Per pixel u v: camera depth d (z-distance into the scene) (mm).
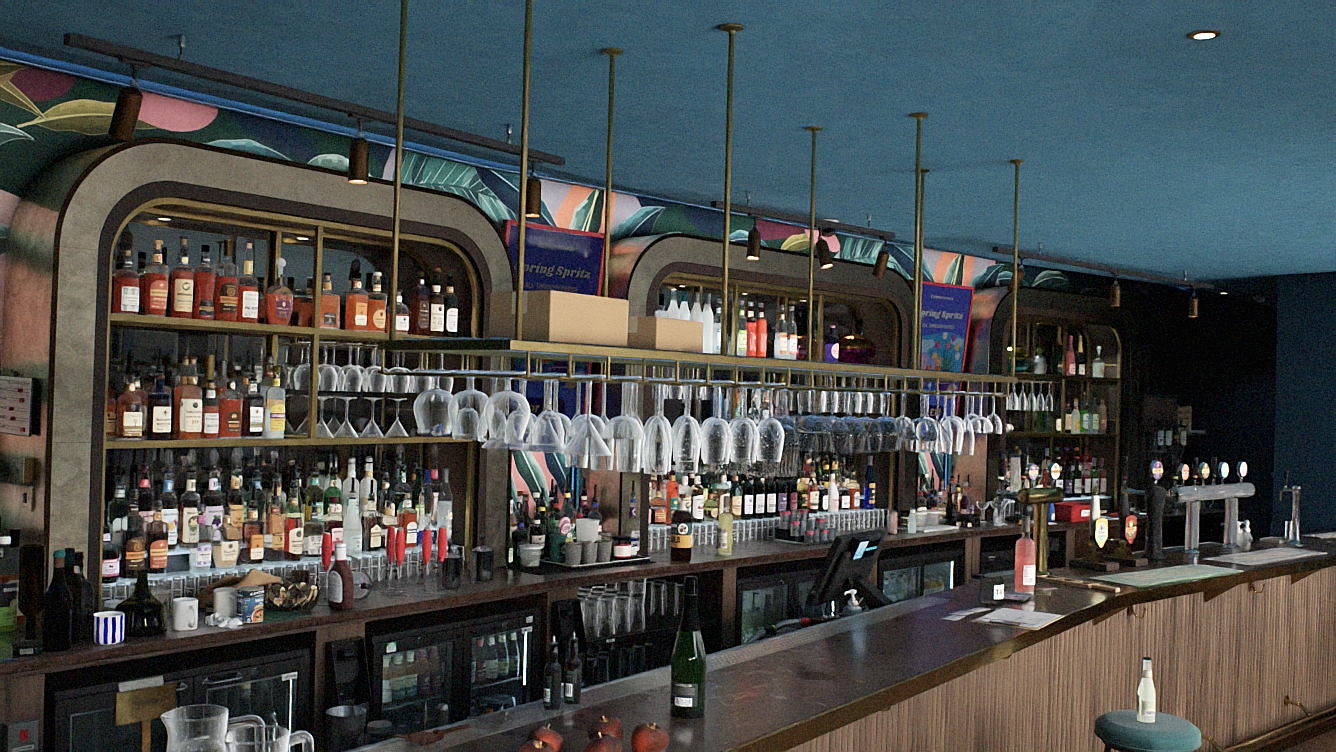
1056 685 4808
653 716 2691
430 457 5485
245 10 2798
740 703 2827
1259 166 4249
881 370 3449
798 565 6534
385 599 4495
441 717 2657
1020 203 5227
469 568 5303
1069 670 4875
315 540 4717
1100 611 4396
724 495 6635
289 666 4055
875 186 4923
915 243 3641
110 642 3563
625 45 3016
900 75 3219
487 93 3548
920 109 3590
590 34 2930
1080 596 4529
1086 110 3531
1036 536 5069
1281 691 6220
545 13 2774
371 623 4594
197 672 3784
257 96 3649
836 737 3383
